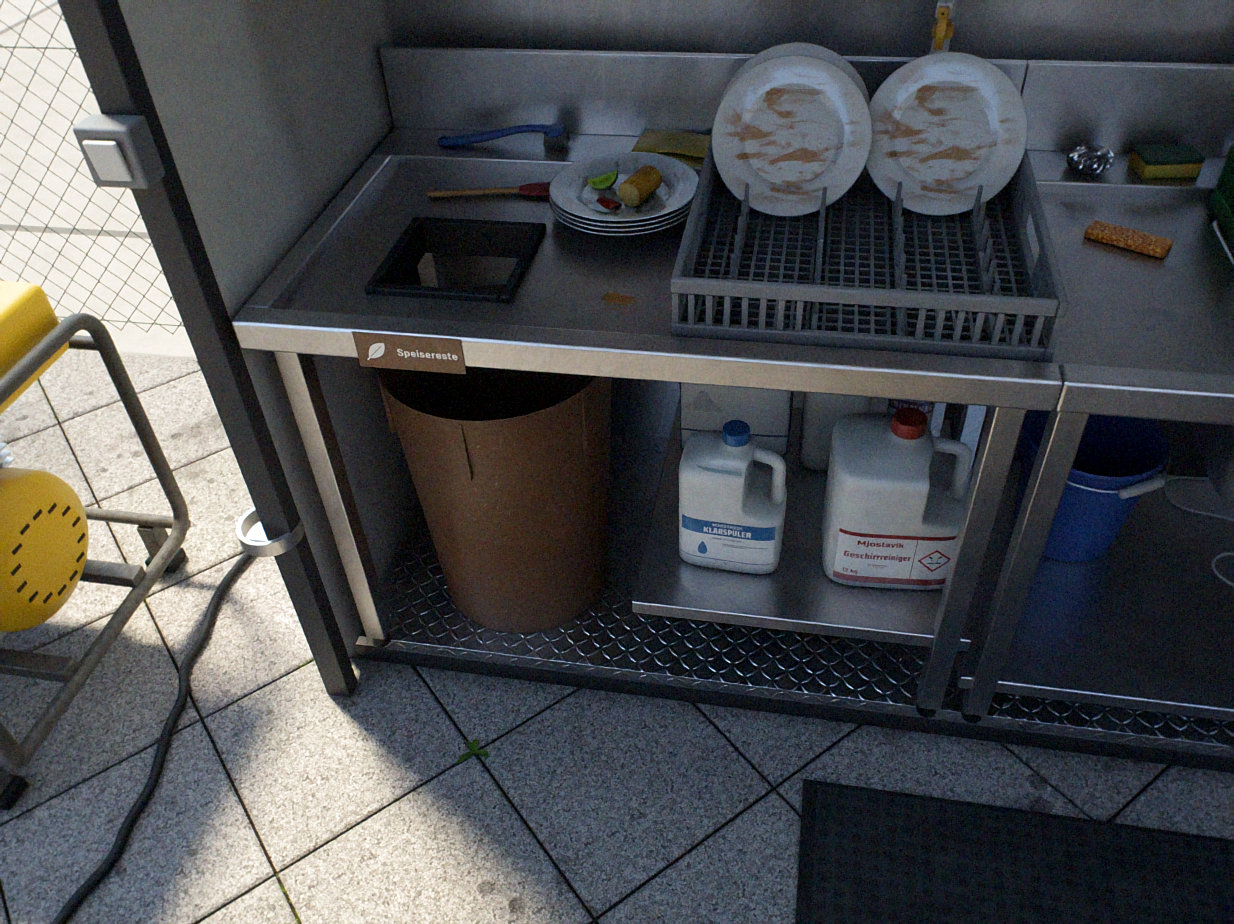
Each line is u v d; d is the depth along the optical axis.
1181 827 1.733
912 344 1.320
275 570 2.291
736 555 1.788
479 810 1.816
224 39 1.389
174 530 2.171
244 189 1.471
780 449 2.039
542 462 1.702
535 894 1.695
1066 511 1.844
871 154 1.583
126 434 2.694
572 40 1.865
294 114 1.592
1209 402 1.232
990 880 1.672
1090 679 1.732
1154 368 1.297
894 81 1.568
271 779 1.883
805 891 1.672
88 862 1.774
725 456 1.684
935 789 1.808
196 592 2.250
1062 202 1.642
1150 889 1.649
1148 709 1.711
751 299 1.454
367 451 1.985
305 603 1.829
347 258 1.607
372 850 1.767
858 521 1.674
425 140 1.893
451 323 1.414
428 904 1.690
